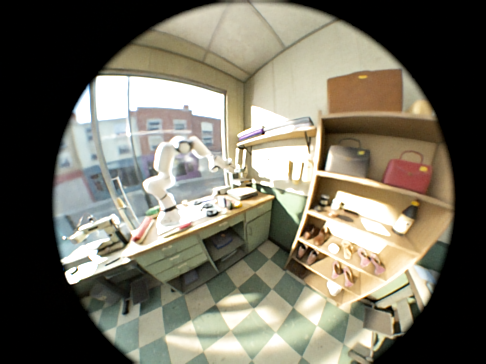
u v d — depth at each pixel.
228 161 0.837
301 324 0.433
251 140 0.955
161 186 0.459
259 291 0.784
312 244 0.644
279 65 0.487
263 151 1.112
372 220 0.413
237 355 0.244
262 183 1.302
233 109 0.992
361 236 0.507
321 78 0.354
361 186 0.462
